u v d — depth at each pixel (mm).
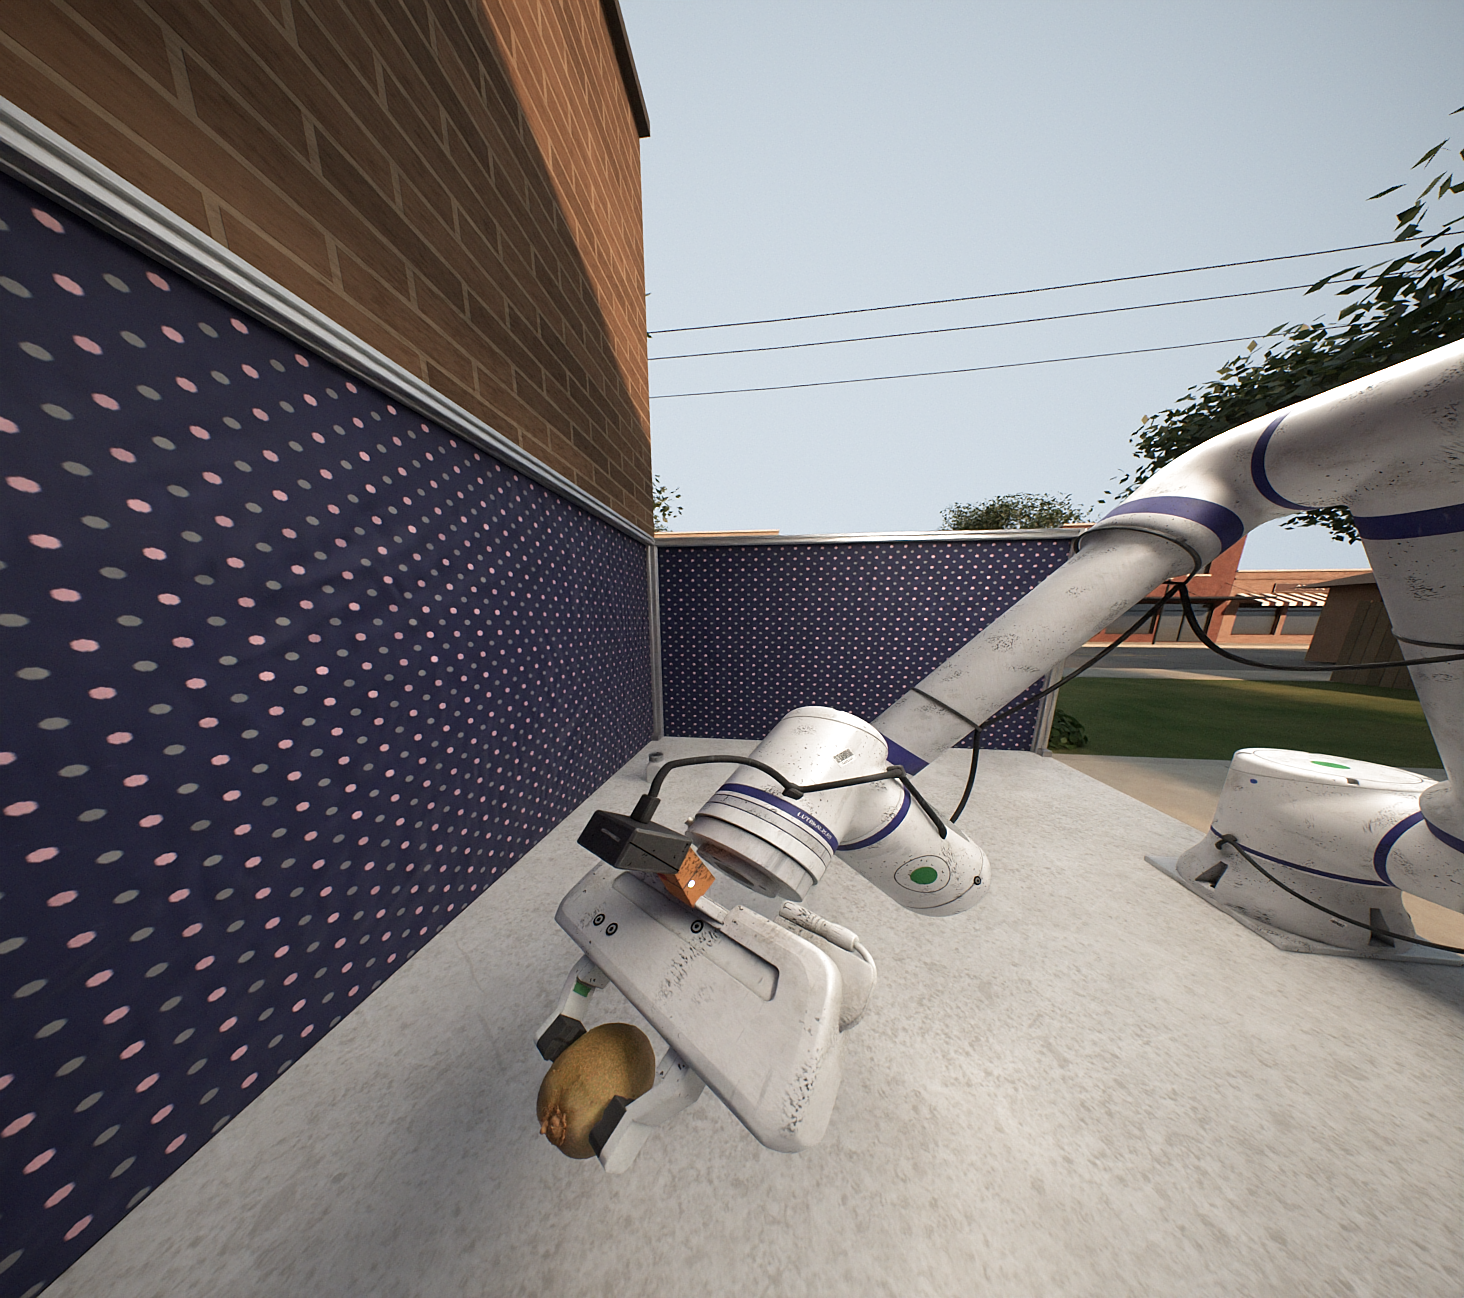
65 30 265
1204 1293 241
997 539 1137
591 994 227
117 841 262
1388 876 440
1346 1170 295
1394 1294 241
